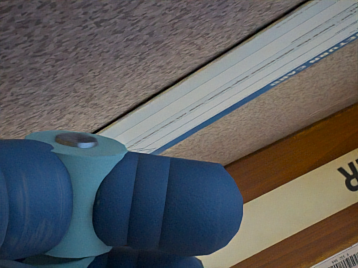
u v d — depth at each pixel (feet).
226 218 0.268
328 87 1.194
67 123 0.604
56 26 0.395
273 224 1.604
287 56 0.750
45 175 0.250
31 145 0.257
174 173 0.269
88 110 0.596
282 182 1.629
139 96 0.633
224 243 0.273
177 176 0.267
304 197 1.625
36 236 0.249
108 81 0.543
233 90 0.785
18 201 0.241
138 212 0.263
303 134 1.659
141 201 0.263
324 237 1.612
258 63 0.714
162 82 0.625
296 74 0.920
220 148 1.281
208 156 1.310
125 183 0.264
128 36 0.467
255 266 1.580
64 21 0.394
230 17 0.537
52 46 0.421
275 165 1.635
